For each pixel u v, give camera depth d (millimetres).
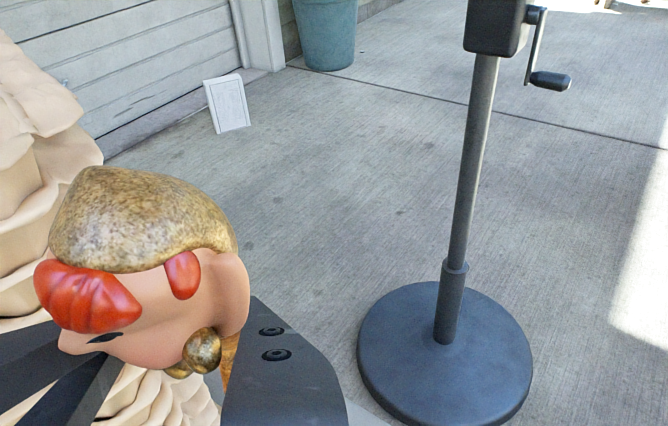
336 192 1905
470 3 685
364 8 3611
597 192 1812
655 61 2749
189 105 2626
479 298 1366
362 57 3054
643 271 1484
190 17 2584
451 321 1149
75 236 82
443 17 3616
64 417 108
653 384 1187
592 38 3095
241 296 95
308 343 98
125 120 2457
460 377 1159
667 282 1443
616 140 2097
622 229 1641
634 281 1454
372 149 2151
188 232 89
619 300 1399
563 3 3728
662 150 2014
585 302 1401
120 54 2315
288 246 1666
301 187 1946
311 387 77
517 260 1551
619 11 3498
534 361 1256
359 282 1513
